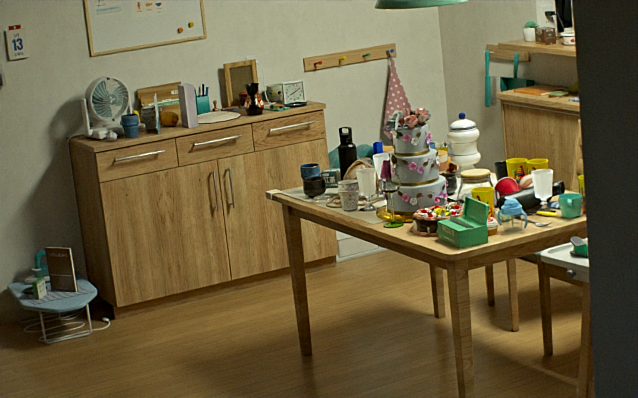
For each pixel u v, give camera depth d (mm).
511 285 5708
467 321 4585
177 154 6475
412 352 5648
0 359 6080
